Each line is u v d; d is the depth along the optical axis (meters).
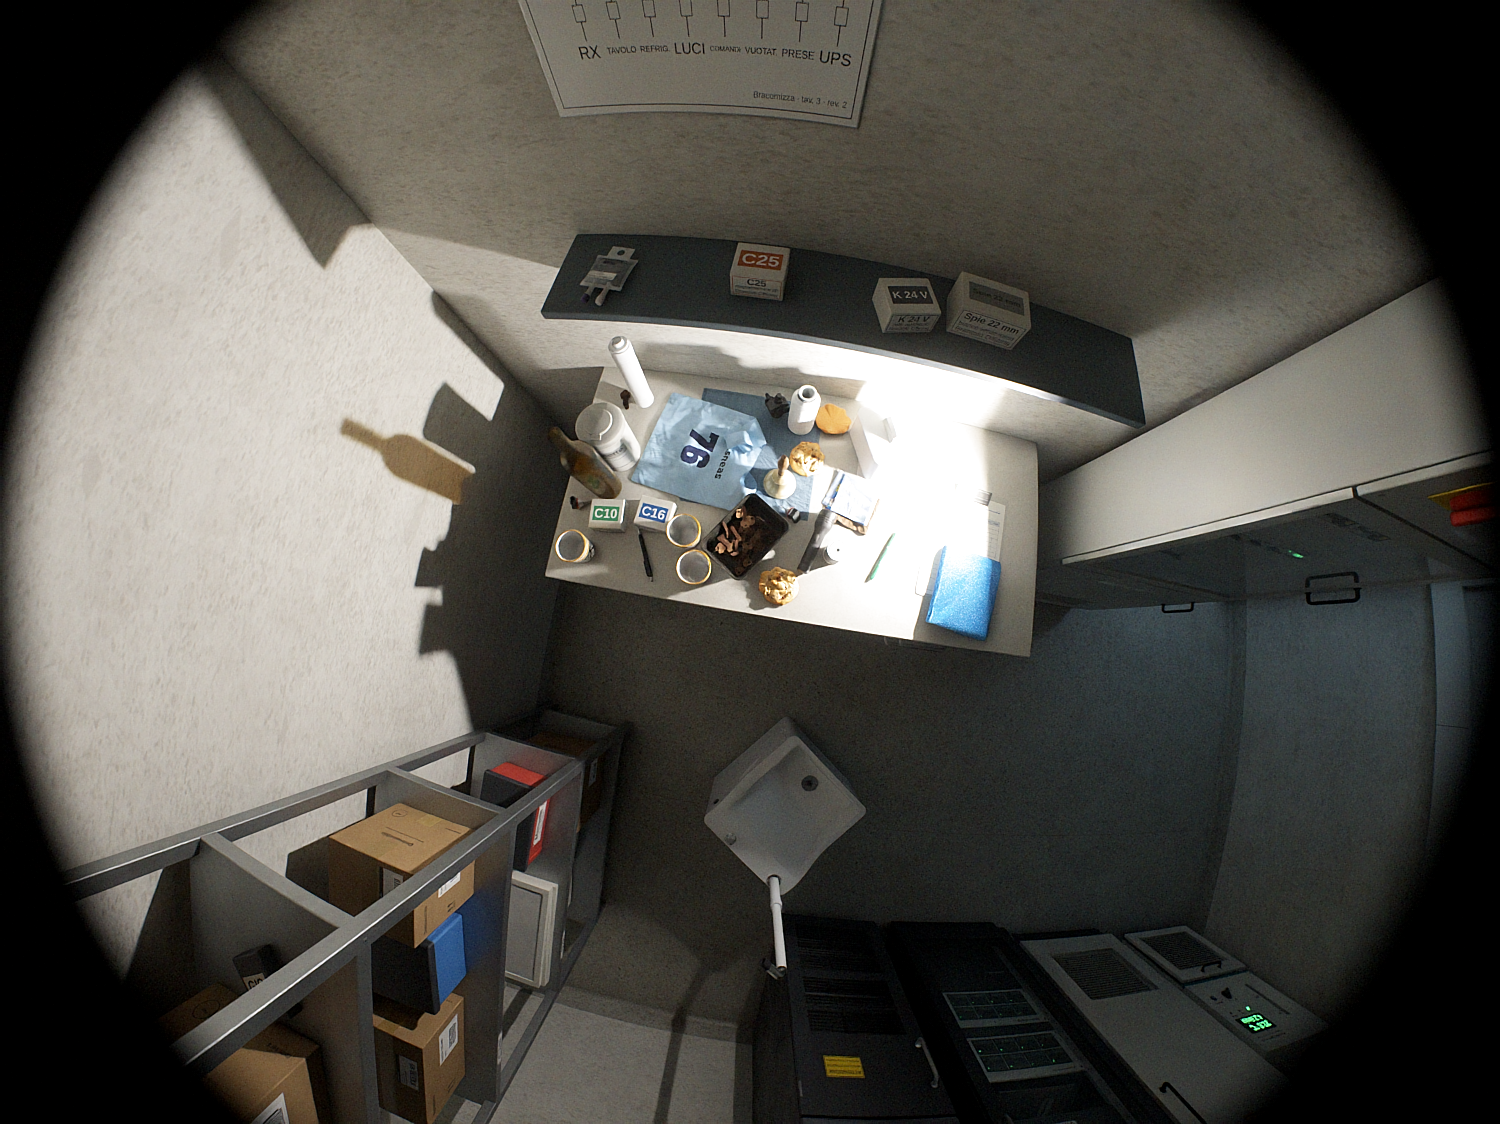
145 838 0.312
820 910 1.593
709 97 0.368
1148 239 0.398
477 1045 0.663
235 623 0.474
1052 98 0.287
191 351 0.344
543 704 1.715
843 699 1.750
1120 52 0.221
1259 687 1.532
